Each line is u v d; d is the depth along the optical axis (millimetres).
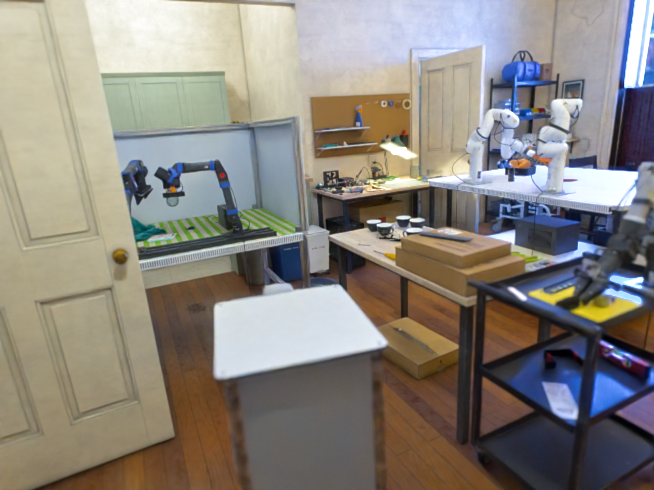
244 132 3412
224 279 4151
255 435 1037
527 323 2867
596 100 5059
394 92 4584
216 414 2170
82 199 1623
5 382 1636
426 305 3253
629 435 1699
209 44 5402
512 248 3739
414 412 2079
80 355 1741
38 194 1547
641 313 1274
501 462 1580
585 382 1200
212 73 5188
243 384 991
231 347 1090
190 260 2387
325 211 4559
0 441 1682
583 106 5213
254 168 3476
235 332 1170
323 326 1168
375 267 4180
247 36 5357
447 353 2403
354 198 3895
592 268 1319
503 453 1655
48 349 1676
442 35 4678
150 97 4977
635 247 1293
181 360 2715
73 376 1747
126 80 4825
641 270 1581
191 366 2637
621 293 1431
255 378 995
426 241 1834
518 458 1626
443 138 4525
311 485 1121
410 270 1904
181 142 3226
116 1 4872
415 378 2350
